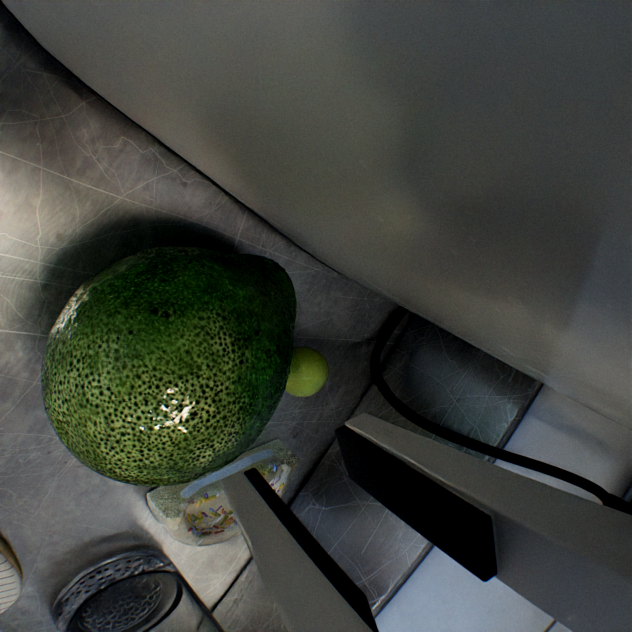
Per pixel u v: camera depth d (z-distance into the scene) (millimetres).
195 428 127
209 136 103
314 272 253
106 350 120
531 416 296
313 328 274
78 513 211
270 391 147
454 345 326
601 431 269
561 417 285
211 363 128
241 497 61
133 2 57
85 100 136
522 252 62
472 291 100
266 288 162
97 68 97
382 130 55
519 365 156
